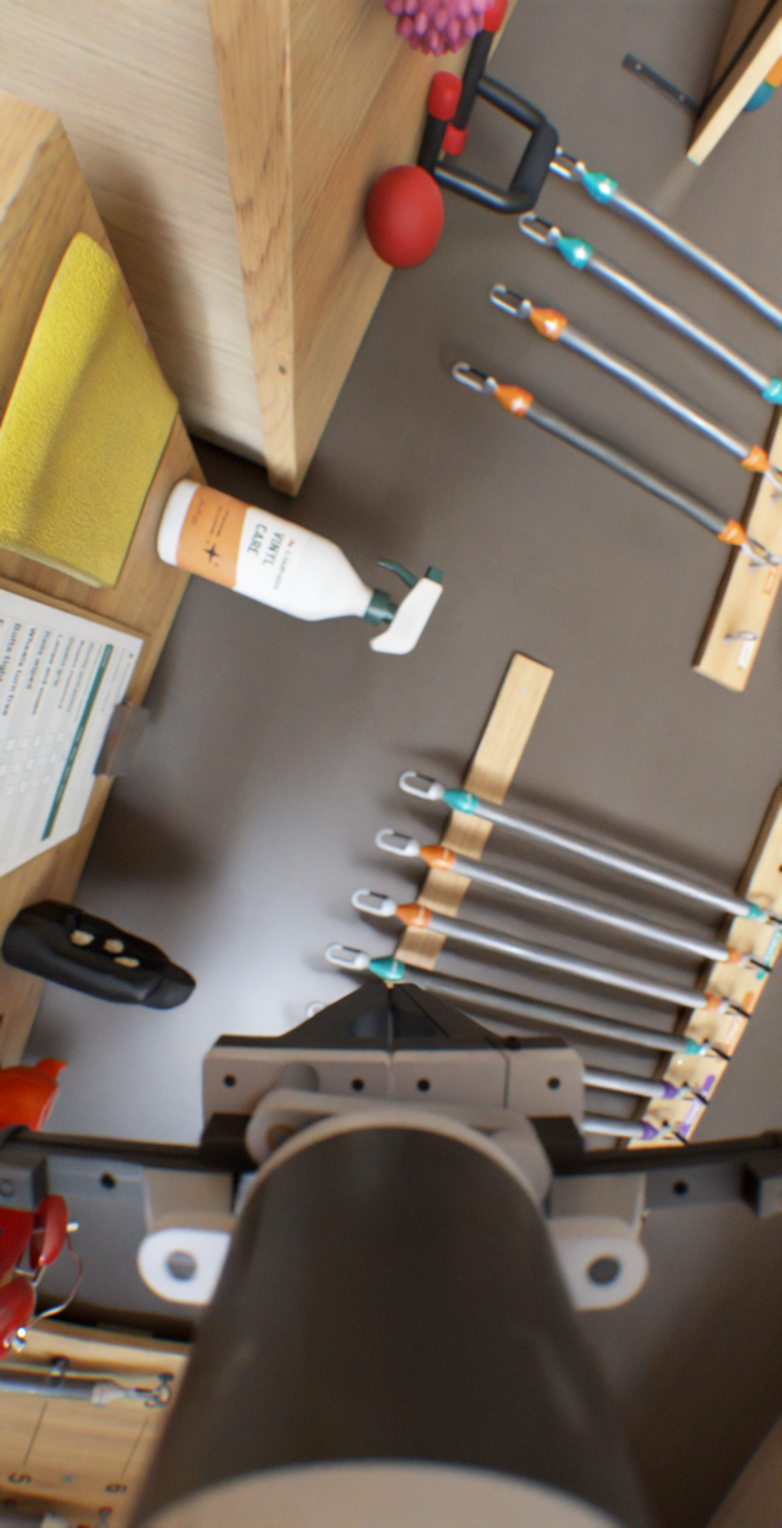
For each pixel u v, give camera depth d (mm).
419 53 269
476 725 615
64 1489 592
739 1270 821
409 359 558
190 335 352
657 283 599
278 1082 92
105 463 265
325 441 553
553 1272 53
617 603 631
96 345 206
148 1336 619
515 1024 667
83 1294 605
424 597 443
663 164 584
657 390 550
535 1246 55
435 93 328
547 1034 678
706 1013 697
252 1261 53
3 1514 556
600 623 630
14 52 177
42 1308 597
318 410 464
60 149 157
